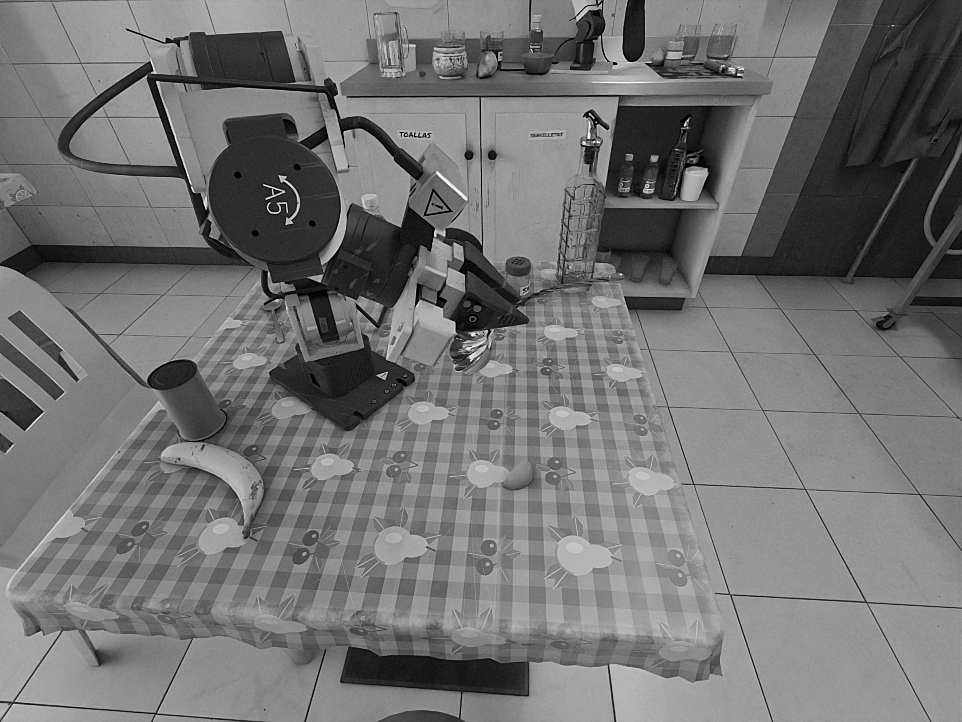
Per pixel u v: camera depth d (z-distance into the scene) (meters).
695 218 1.993
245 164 0.208
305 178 0.216
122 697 1.023
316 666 1.062
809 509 1.346
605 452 0.576
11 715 1.001
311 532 0.500
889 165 1.887
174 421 0.582
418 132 1.635
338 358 0.618
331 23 1.788
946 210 2.089
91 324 2.112
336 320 0.570
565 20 1.735
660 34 1.743
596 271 0.914
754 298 2.189
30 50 1.914
